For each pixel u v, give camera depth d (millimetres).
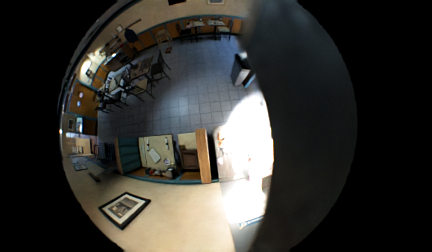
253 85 2271
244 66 1768
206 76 2320
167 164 1304
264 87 82
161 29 1922
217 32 2521
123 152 1157
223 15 1653
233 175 1125
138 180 1008
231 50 2468
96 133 2123
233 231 273
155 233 216
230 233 262
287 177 52
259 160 1067
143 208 445
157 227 281
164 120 2179
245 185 828
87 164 732
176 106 2220
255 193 633
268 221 53
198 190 882
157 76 2370
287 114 56
